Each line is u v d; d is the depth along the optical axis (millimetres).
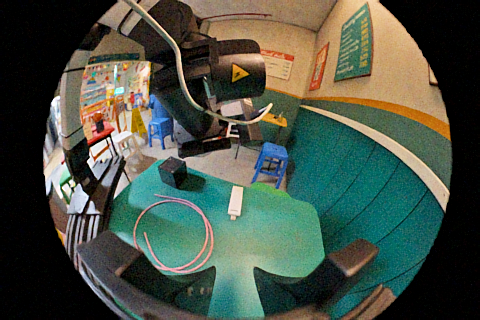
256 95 117
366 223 219
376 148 265
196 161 1528
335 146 603
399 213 98
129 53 1346
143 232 147
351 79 435
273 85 1843
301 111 1700
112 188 169
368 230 195
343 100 554
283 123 1364
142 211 185
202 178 339
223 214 255
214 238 198
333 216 428
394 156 168
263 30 1262
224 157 1758
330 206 485
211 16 1013
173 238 169
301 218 278
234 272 144
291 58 1474
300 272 148
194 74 76
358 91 385
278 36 1282
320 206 579
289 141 2126
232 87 97
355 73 369
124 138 842
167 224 189
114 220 123
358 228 245
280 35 1260
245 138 178
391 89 147
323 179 653
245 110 179
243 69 86
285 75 1680
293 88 1777
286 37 1257
